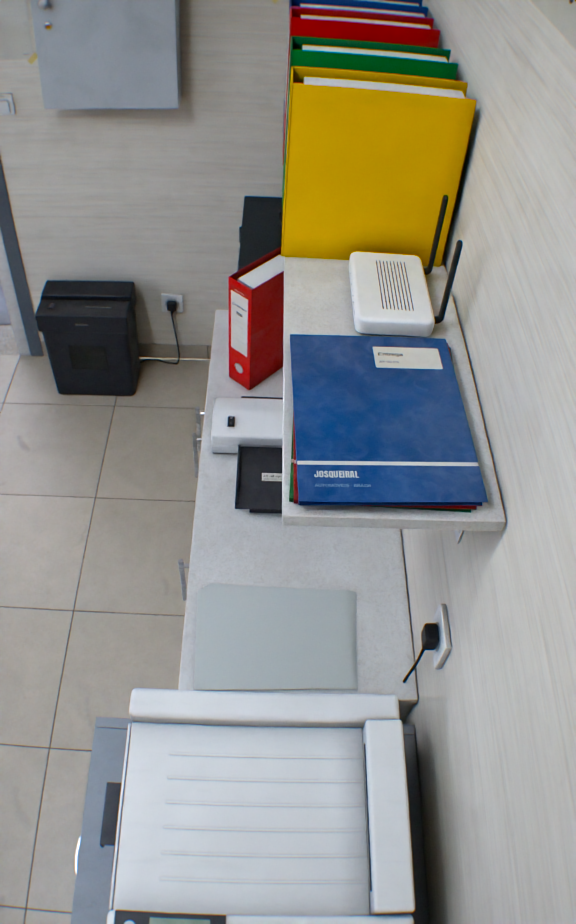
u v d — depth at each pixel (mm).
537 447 849
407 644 1468
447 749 1170
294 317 1177
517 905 795
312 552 1598
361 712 1174
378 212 1213
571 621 730
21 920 1709
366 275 1204
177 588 2386
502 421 981
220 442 1724
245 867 1033
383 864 1009
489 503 957
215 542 1601
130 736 1161
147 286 2791
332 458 961
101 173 2416
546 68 799
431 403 1036
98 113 2245
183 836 1058
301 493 921
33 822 1880
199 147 2350
